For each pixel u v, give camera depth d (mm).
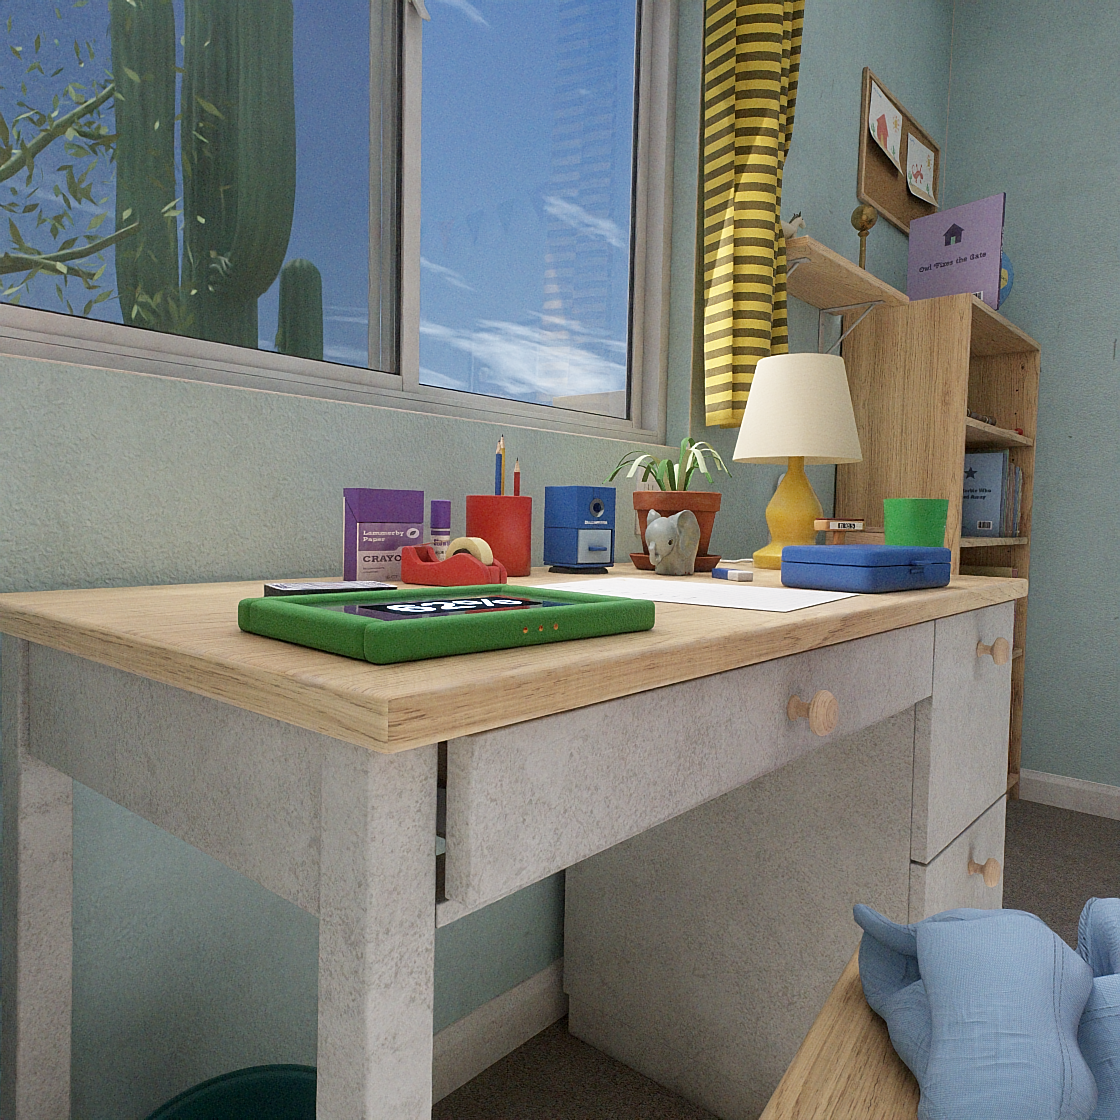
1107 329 2243
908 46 2227
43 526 739
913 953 617
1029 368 2329
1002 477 2170
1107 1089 483
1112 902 624
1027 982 495
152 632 496
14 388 718
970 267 2005
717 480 1606
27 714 670
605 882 1206
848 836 970
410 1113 395
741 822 1060
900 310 1908
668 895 1136
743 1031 1066
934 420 1865
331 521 959
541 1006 1265
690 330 1518
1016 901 1744
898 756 931
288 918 943
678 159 1527
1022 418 2342
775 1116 532
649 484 1423
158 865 830
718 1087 1095
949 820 973
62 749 624
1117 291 2228
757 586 929
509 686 388
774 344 1493
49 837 687
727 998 1080
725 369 1394
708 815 1091
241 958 902
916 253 2115
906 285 2316
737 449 1274
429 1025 401
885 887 944
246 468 878
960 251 2024
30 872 678
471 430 1116
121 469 785
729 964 1077
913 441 1895
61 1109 706
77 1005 781
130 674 545
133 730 544
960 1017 501
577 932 1243
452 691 362
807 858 1004
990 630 1071
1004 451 2192
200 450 840
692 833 1108
